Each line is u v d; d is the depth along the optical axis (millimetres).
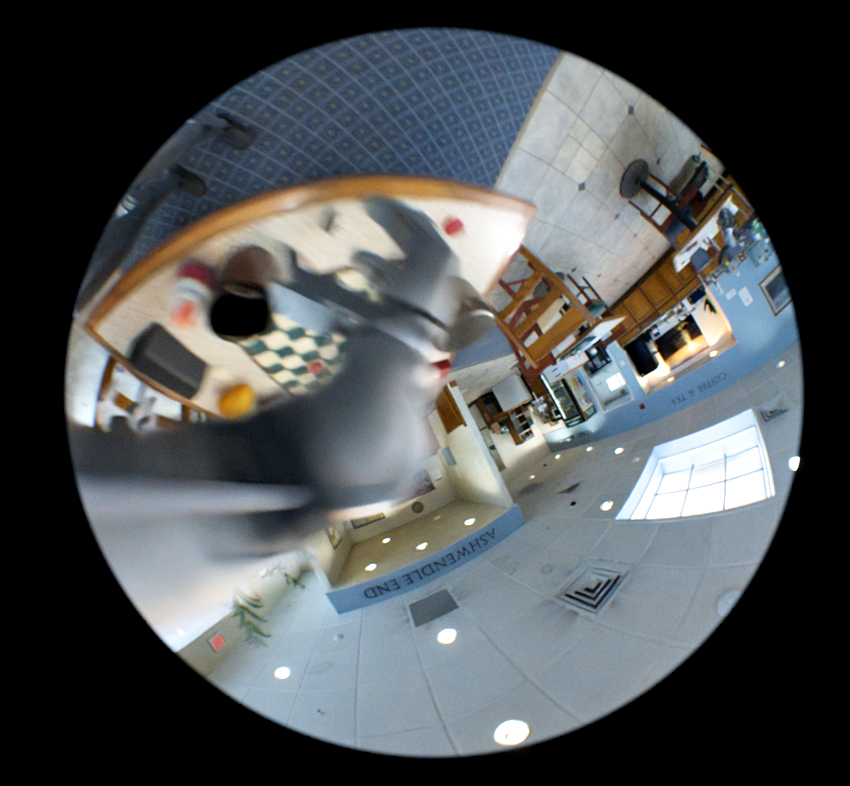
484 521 2904
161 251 69
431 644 1016
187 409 422
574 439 5412
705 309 1722
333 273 259
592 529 1725
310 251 212
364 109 261
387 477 63
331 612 1748
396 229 123
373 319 86
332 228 192
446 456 4676
